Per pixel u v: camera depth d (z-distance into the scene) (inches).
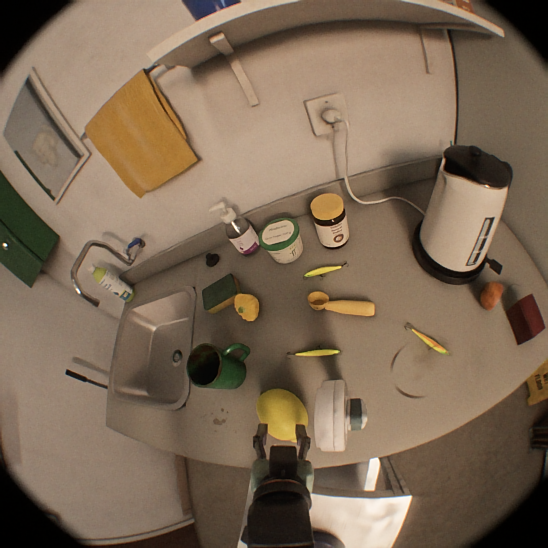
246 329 16.47
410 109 12.98
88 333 30.78
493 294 8.36
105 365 32.02
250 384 13.59
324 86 12.04
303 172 18.91
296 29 7.79
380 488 21.57
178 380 21.35
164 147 12.38
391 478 11.00
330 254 17.68
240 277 20.07
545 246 6.55
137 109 9.34
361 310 13.07
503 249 10.65
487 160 6.27
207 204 20.58
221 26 4.24
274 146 16.44
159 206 19.60
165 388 21.21
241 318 17.27
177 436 12.35
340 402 4.99
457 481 13.65
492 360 7.57
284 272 18.42
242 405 12.78
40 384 14.65
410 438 7.67
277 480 3.90
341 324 13.87
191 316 19.33
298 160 17.80
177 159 13.70
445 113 12.42
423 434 7.44
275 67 10.58
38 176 10.47
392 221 17.12
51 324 22.21
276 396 10.27
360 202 18.80
